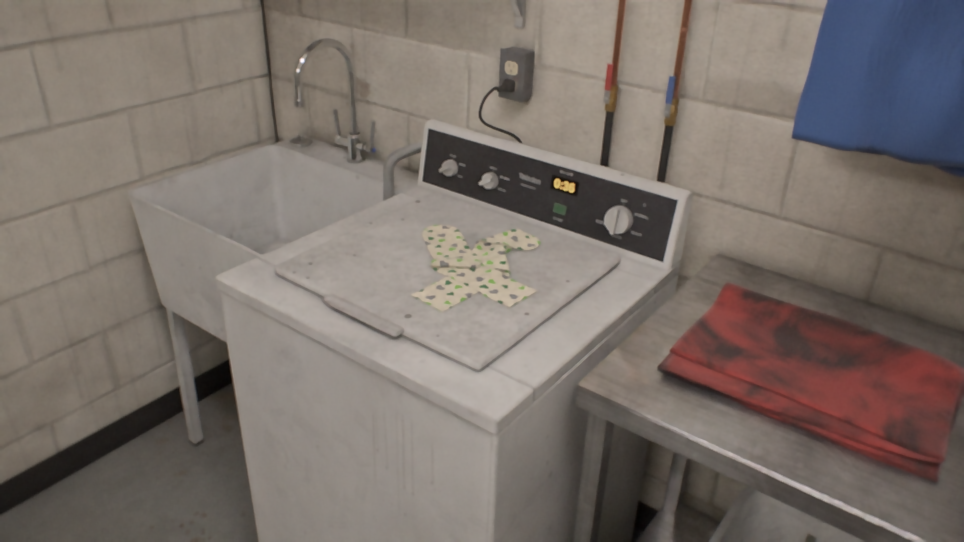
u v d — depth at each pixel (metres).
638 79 1.645
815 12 1.390
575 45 1.706
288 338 1.425
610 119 1.668
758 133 1.531
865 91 1.087
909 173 1.393
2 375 2.000
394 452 1.353
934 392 1.229
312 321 1.367
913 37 1.042
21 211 1.909
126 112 2.047
